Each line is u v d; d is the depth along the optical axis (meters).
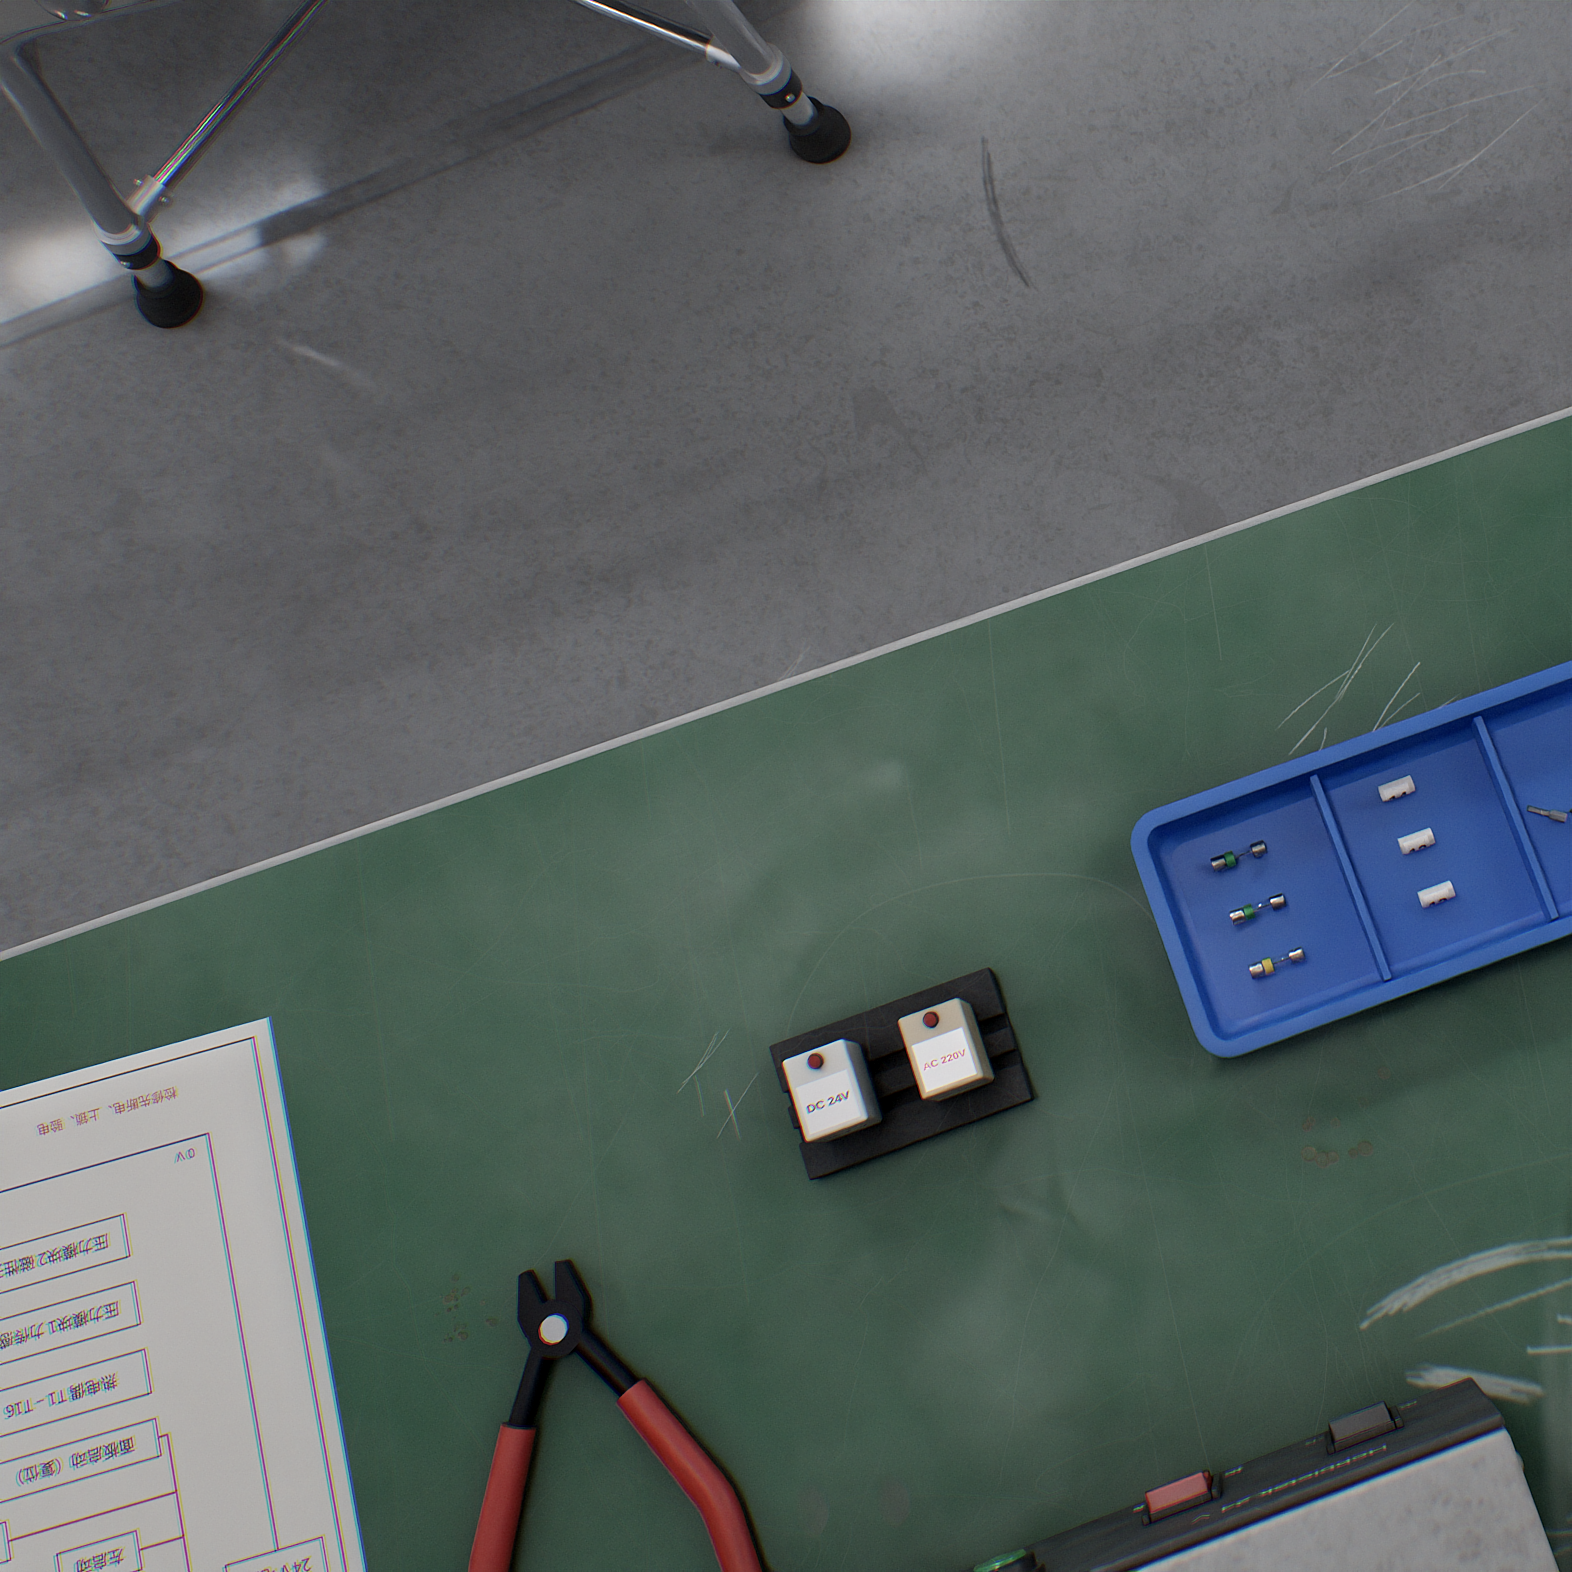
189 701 1.718
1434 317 1.789
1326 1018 0.803
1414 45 1.845
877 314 1.791
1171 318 1.789
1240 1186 0.811
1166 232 1.807
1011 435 1.767
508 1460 0.778
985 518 1.751
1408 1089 0.819
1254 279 1.797
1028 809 0.843
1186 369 1.779
